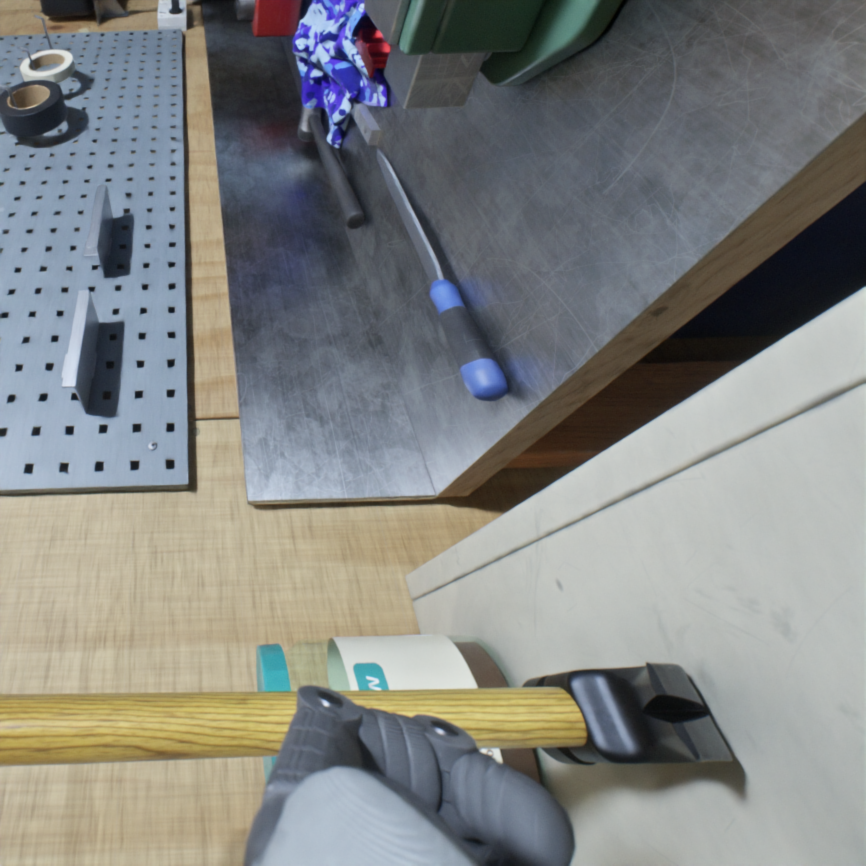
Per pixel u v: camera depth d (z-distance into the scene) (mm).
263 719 187
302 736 101
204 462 533
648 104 246
